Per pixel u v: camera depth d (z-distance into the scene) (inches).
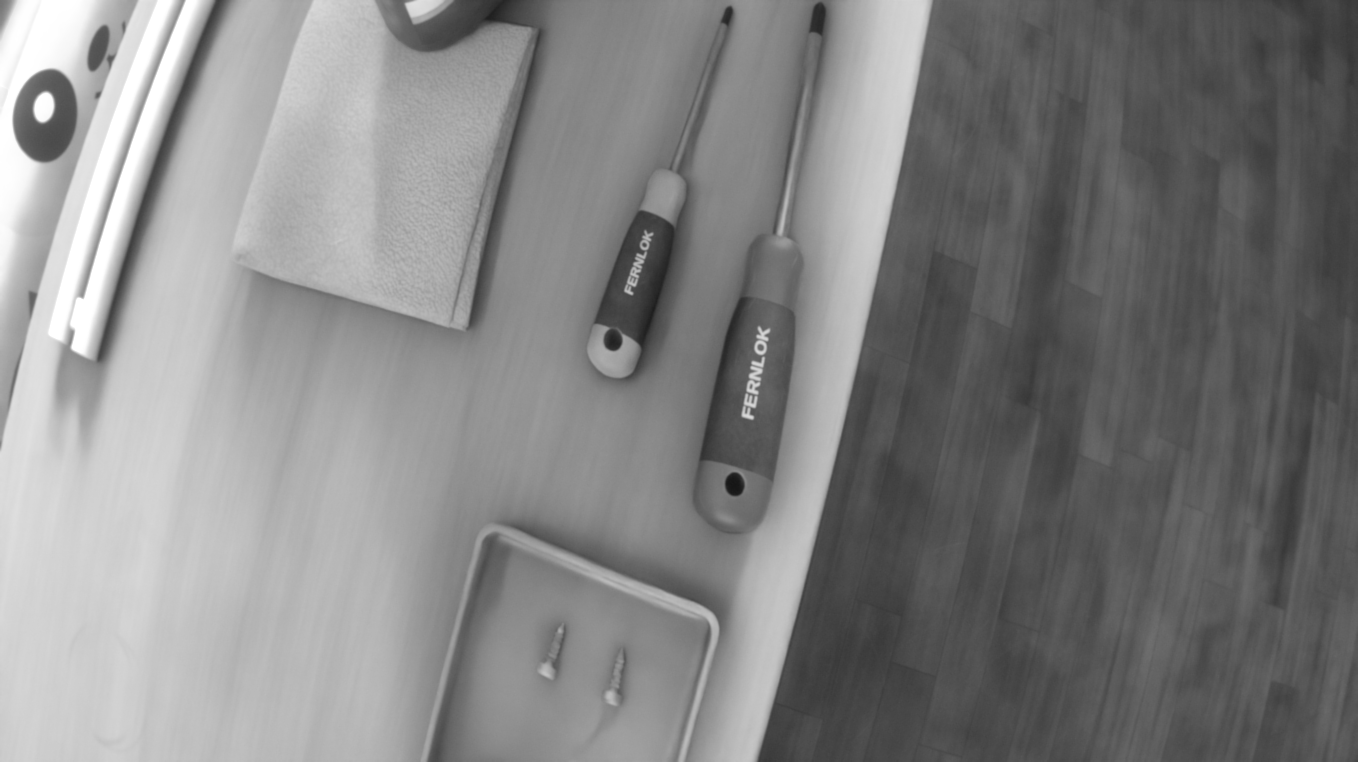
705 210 15.14
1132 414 34.55
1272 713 32.57
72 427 14.56
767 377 13.69
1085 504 34.03
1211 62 37.01
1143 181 36.02
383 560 14.30
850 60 15.55
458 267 14.51
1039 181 35.93
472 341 14.82
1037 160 36.07
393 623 14.16
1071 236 35.61
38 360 14.75
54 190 17.83
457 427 14.62
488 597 14.12
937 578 33.65
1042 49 36.83
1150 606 33.41
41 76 16.80
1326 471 34.16
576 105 15.40
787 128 15.36
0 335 16.89
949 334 34.98
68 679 13.85
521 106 15.40
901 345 34.91
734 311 14.27
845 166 15.26
